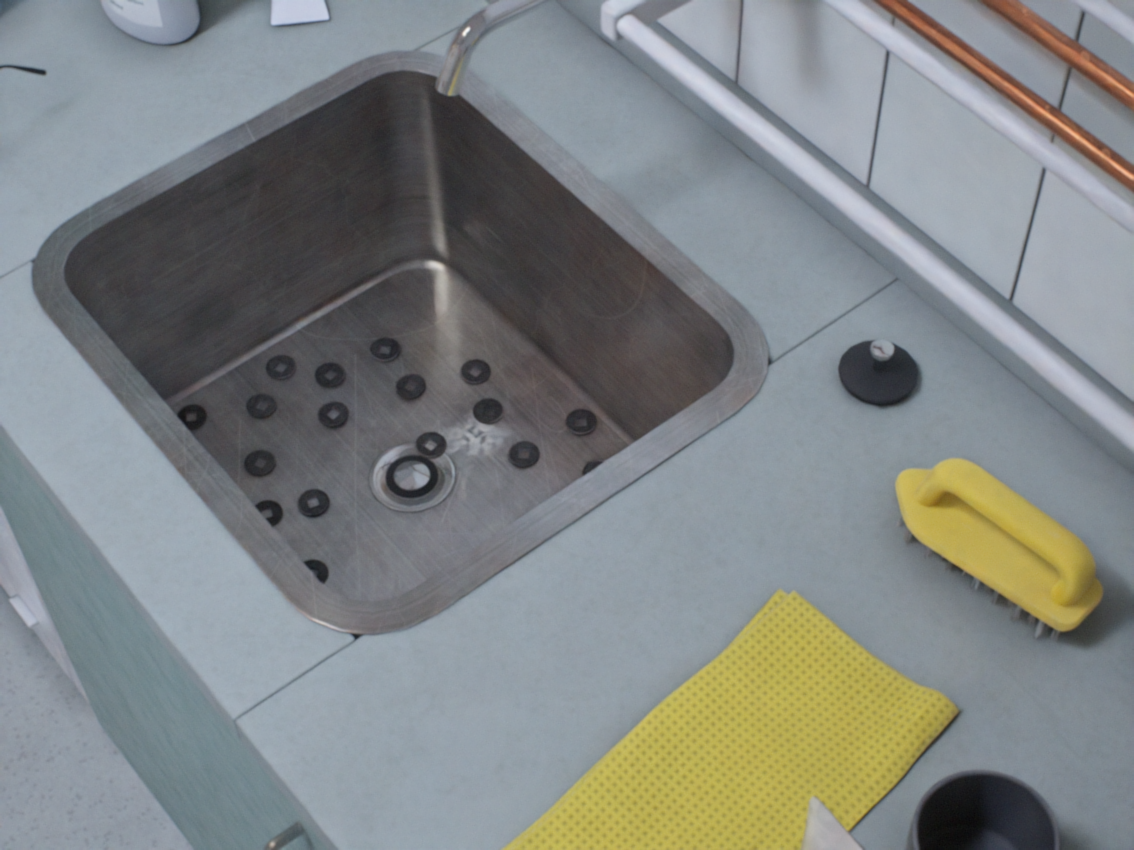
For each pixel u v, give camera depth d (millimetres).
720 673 1290
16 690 2319
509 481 1670
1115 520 1365
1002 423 1417
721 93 831
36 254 1531
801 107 1502
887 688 1281
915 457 1400
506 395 1726
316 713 1283
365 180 1718
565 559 1353
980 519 1323
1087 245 1310
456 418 1711
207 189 1597
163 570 1351
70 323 1483
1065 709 1276
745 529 1365
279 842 1362
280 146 1622
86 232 1540
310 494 1662
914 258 775
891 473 1392
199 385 1737
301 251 1721
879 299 1490
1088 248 1311
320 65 1655
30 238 1541
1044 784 1243
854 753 1255
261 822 1530
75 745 2274
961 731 1267
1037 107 1232
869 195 1487
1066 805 1234
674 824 1227
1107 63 1170
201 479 1394
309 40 1675
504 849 1220
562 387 1730
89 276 1566
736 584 1338
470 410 1717
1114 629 1311
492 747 1266
